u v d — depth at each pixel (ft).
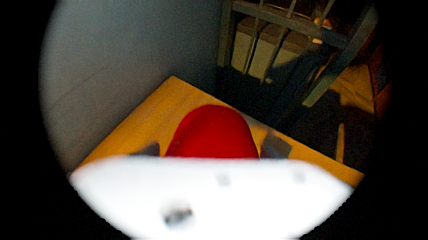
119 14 0.839
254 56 2.502
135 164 0.191
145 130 1.167
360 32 1.243
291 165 0.199
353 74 6.077
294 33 2.220
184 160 0.357
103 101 0.987
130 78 1.124
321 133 4.295
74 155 0.905
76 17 0.642
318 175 0.171
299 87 2.419
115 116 1.137
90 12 0.693
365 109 4.897
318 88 1.870
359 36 1.268
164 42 1.283
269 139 1.171
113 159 1.006
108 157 1.010
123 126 1.174
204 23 1.707
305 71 2.180
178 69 1.648
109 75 0.952
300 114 2.318
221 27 2.080
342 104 5.014
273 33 2.177
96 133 1.028
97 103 0.949
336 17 9.868
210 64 2.372
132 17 0.923
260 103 3.174
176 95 1.397
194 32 1.612
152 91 1.421
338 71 1.594
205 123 0.505
